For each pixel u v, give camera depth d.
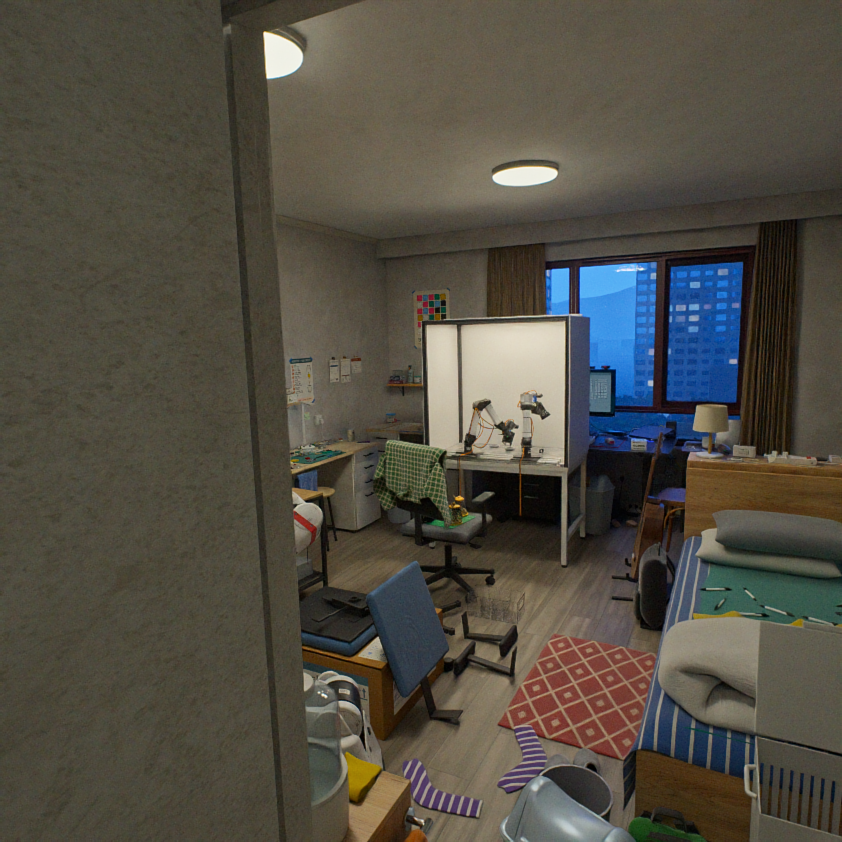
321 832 1.039
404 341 6.621
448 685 2.970
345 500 5.292
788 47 2.221
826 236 4.790
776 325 4.957
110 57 0.443
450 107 2.717
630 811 2.163
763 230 4.888
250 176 0.619
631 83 2.507
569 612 3.703
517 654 3.237
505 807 2.197
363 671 2.569
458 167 3.702
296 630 0.737
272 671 0.687
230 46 0.589
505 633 3.467
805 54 2.283
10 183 0.386
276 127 2.912
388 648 2.534
